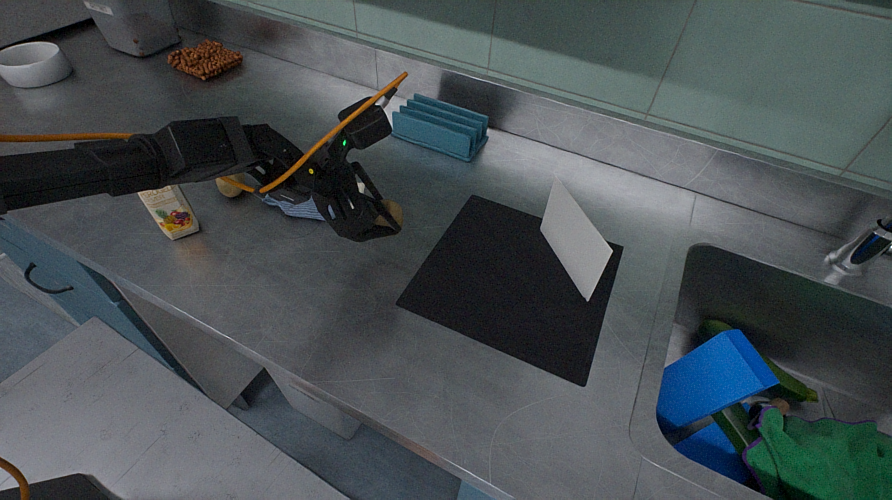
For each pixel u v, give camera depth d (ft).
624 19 2.212
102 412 1.813
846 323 2.204
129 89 2.972
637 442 1.566
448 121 2.612
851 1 1.797
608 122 2.516
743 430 2.009
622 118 2.486
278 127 2.765
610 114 2.508
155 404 1.846
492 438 1.552
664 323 1.916
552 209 2.097
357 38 3.008
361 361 1.724
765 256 2.224
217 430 1.790
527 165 2.637
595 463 1.514
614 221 2.345
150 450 1.726
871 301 2.081
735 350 1.899
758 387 1.820
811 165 2.254
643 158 2.560
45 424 1.770
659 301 1.997
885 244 2.017
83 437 1.745
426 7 2.650
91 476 1.654
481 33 2.598
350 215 1.600
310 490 1.662
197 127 1.173
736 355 1.895
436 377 1.695
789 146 2.243
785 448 1.964
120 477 1.657
